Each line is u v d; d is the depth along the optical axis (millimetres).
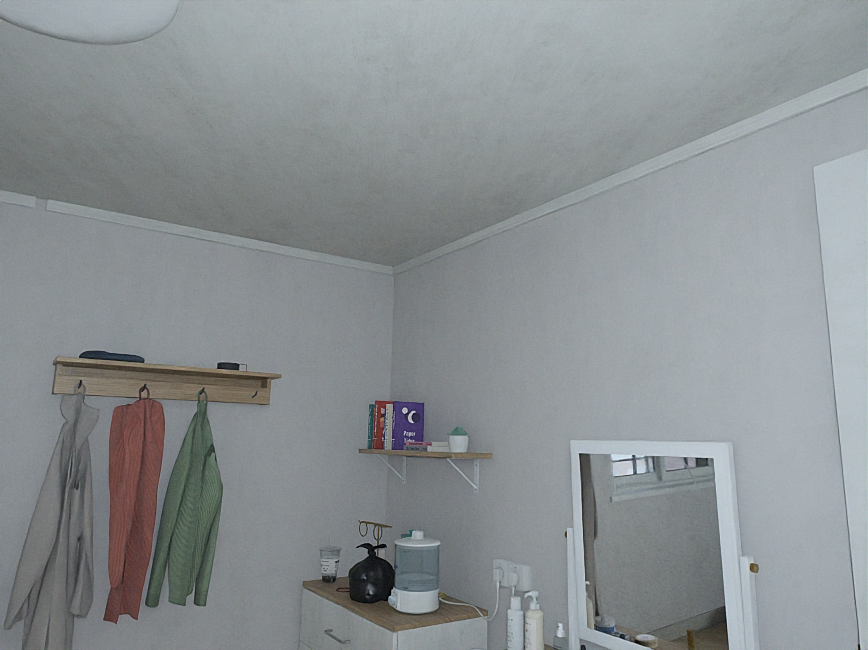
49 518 2169
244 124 1849
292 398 2925
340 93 1673
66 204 2498
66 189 2368
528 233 2485
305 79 1611
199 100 1722
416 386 3024
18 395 2333
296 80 1617
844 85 1548
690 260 1866
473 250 2776
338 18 1375
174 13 1310
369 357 3184
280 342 2932
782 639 1526
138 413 2395
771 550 1573
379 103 1718
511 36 1424
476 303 2710
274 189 2327
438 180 2216
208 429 2539
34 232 2438
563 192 2298
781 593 1541
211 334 2760
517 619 2008
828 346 1522
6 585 2232
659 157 1983
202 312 2752
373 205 2464
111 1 1235
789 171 1653
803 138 1634
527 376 2388
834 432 1488
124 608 2392
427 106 1729
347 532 2982
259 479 2786
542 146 1947
